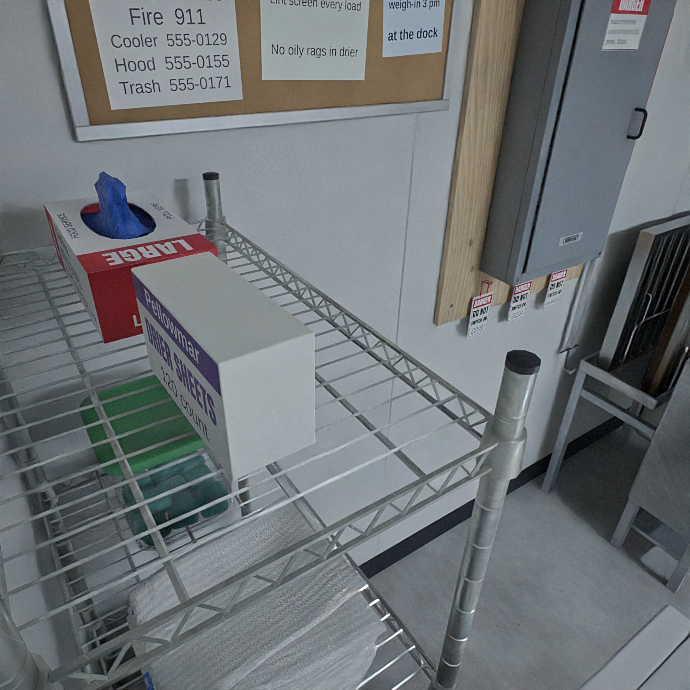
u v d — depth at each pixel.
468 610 0.541
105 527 1.092
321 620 0.588
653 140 1.586
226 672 0.536
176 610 0.294
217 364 0.323
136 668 0.296
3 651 0.234
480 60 1.068
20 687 0.248
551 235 1.272
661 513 1.744
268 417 0.366
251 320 0.367
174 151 0.835
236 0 0.775
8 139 0.709
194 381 0.377
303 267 1.076
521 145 1.159
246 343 0.341
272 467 0.393
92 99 0.730
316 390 1.259
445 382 0.484
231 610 0.323
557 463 2.071
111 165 0.793
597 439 2.441
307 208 1.018
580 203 1.279
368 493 1.584
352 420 1.386
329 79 0.909
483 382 1.666
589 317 1.867
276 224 0.996
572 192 1.241
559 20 1.014
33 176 0.744
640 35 1.123
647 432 1.719
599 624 1.700
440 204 1.212
